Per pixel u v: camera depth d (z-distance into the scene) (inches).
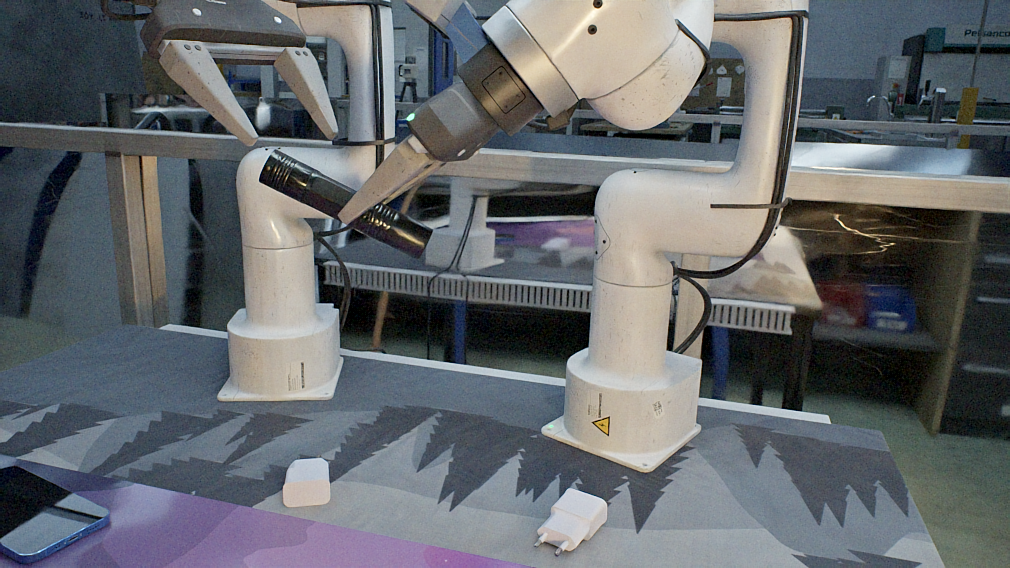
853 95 449.09
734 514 25.35
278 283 32.70
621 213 27.57
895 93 311.18
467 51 18.67
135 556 22.07
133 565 21.66
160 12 18.60
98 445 28.65
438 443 29.70
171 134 48.90
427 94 397.73
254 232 32.17
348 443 29.46
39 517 23.27
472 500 25.69
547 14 17.34
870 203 37.92
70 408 31.74
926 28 430.46
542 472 27.72
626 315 28.32
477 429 31.03
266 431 30.24
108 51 205.80
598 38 17.47
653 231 27.34
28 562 21.55
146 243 53.33
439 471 27.55
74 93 194.78
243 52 20.72
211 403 32.68
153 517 24.05
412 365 37.87
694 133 480.06
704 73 20.12
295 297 33.21
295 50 21.91
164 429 30.13
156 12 18.59
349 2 28.98
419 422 31.50
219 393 33.24
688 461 28.91
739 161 26.30
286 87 424.94
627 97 18.33
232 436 29.72
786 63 24.62
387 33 30.58
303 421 31.24
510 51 17.57
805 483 27.54
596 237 28.75
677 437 29.81
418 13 17.51
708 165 39.75
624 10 17.26
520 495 26.10
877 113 414.19
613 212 27.75
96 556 22.01
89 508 23.86
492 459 28.56
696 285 31.39
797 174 38.57
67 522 23.08
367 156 31.04
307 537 23.26
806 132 323.83
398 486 26.43
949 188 36.74
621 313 28.37
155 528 23.46
